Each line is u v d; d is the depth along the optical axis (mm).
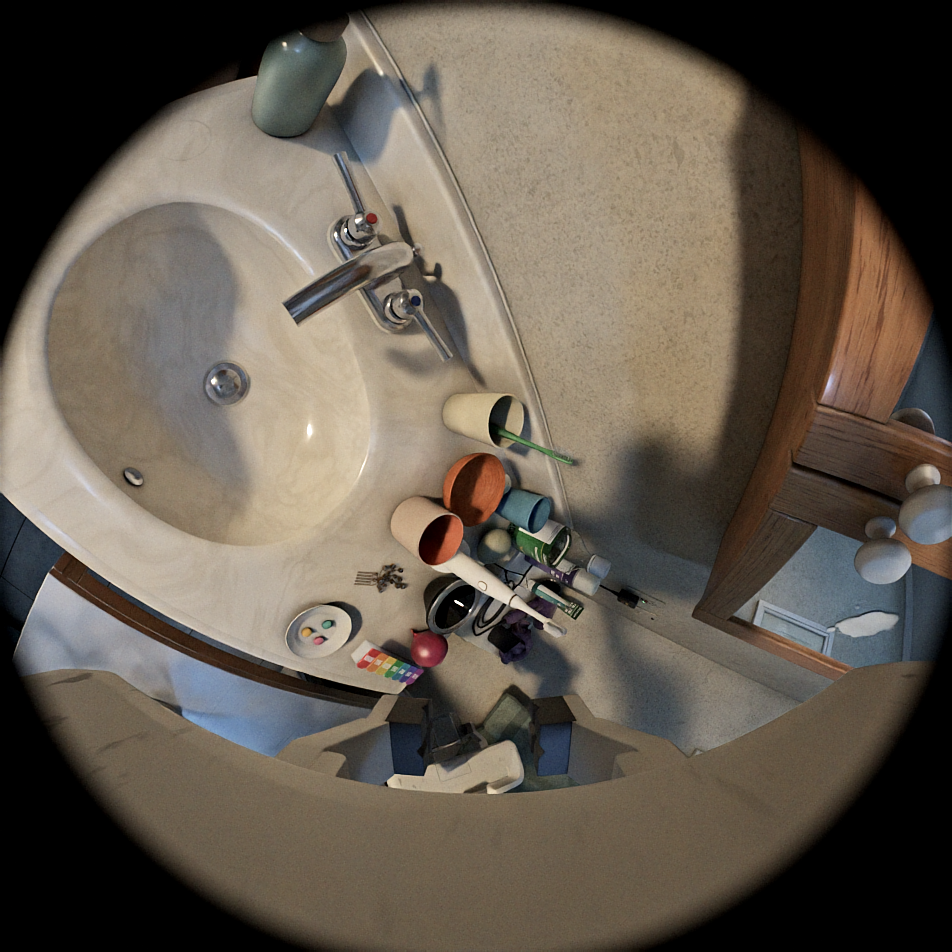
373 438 355
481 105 125
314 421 395
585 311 259
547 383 379
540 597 839
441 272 305
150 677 220
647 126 89
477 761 309
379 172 213
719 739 490
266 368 336
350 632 408
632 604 658
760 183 75
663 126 83
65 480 111
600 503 508
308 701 441
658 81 56
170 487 237
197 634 801
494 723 737
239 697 334
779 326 136
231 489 324
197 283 215
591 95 87
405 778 260
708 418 247
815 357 84
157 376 227
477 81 105
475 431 368
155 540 192
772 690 492
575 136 122
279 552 302
